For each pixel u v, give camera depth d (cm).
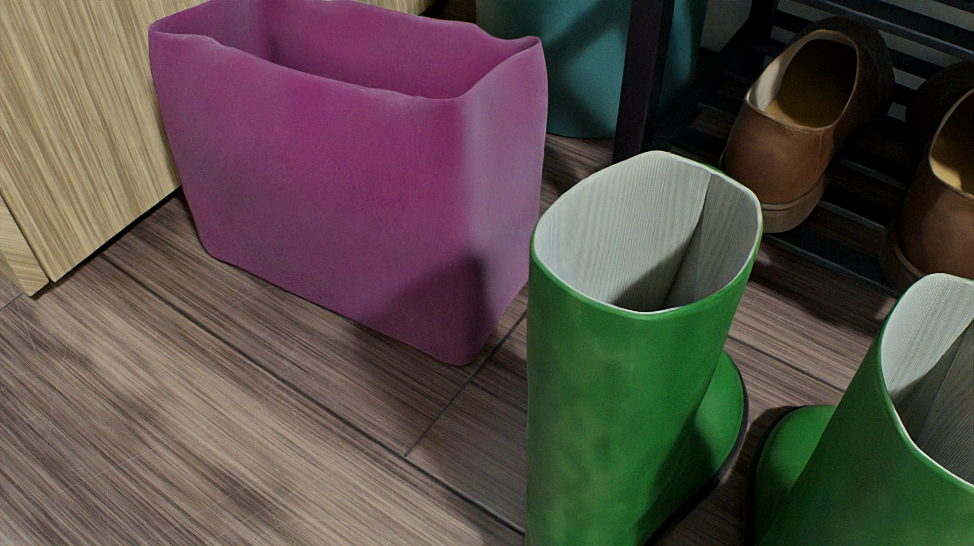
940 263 40.7
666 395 23.0
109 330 52.3
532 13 58.3
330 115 41.3
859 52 49.3
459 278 43.9
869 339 50.8
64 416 47.5
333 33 51.3
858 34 56.7
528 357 24.4
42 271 51.5
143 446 46.1
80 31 46.3
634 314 19.6
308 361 50.4
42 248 50.6
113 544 41.8
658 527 40.1
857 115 49.9
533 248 21.2
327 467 45.2
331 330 52.1
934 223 40.1
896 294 44.5
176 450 46.0
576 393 23.0
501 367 49.9
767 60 71.7
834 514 20.6
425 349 49.7
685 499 41.3
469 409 47.8
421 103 39.0
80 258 53.7
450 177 39.7
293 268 50.2
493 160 42.7
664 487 30.9
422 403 48.2
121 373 49.8
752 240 23.7
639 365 21.0
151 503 43.6
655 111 48.3
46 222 50.0
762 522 39.0
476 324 47.8
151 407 48.0
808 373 49.1
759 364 49.7
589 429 24.0
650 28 43.0
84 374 49.8
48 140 47.6
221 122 43.7
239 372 49.8
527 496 32.0
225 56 43.3
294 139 41.9
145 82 52.3
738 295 22.4
